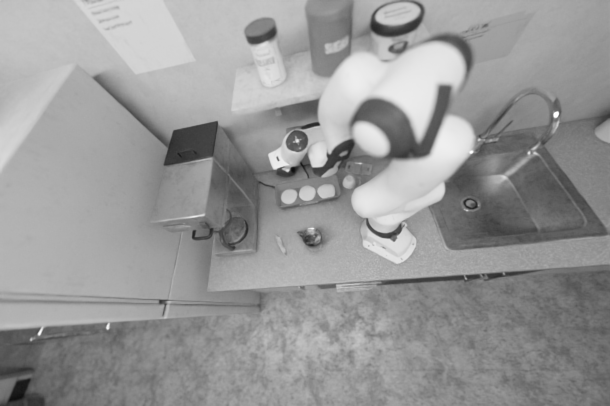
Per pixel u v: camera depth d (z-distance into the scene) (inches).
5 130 19.30
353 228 37.00
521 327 53.35
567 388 47.39
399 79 11.86
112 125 26.26
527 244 30.66
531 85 30.95
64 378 71.57
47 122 19.93
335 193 40.52
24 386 72.15
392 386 53.58
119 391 66.27
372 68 14.04
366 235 33.30
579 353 49.33
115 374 68.71
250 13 22.06
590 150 34.45
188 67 26.59
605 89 32.10
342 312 62.96
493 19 23.43
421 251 33.17
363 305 62.62
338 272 34.37
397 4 19.77
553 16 23.46
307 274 35.25
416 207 23.10
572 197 31.98
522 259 30.01
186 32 23.29
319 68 21.72
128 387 66.23
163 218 25.12
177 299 33.19
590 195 31.69
